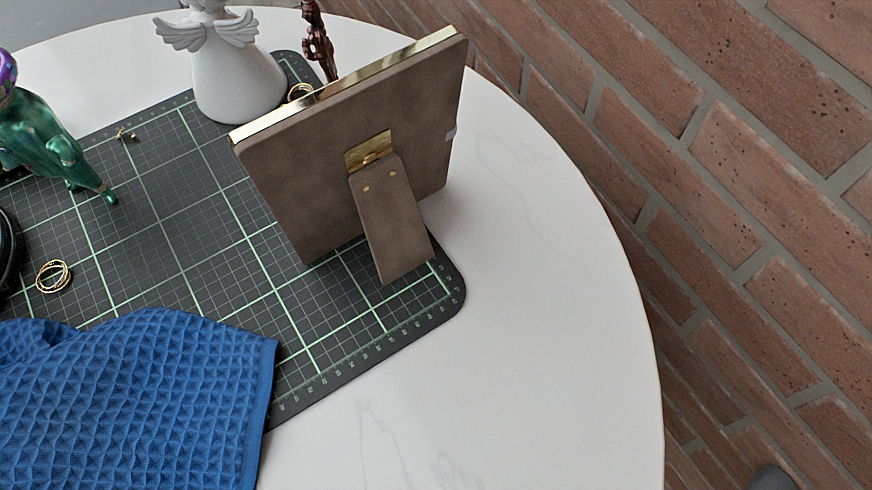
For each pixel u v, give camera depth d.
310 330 0.377
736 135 0.426
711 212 0.498
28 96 0.352
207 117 0.467
